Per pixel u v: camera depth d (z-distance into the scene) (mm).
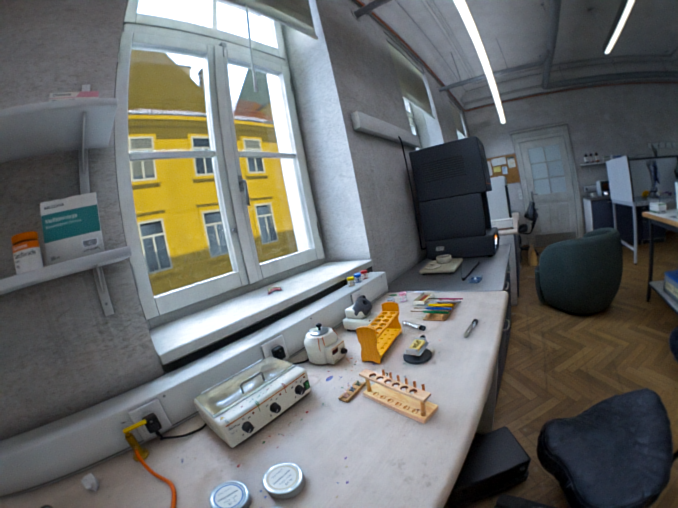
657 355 871
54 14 272
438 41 2749
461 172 1599
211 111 1055
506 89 4109
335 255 1580
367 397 557
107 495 247
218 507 270
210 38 1029
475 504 709
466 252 1693
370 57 1705
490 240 1575
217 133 1081
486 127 4605
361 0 1623
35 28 238
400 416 471
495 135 4536
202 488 322
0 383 226
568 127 3572
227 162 1107
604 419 413
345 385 622
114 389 477
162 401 488
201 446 436
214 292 1039
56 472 226
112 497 247
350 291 1093
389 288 1450
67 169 426
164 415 477
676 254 1822
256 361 715
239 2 851
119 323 522
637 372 886
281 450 425
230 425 432
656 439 221
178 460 387
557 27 1655
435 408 455
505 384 1410
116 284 528
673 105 1827
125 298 544
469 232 1654
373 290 1222
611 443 328
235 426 441
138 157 814
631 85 2406
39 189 368
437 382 550
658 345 933
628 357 1045
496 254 1640
